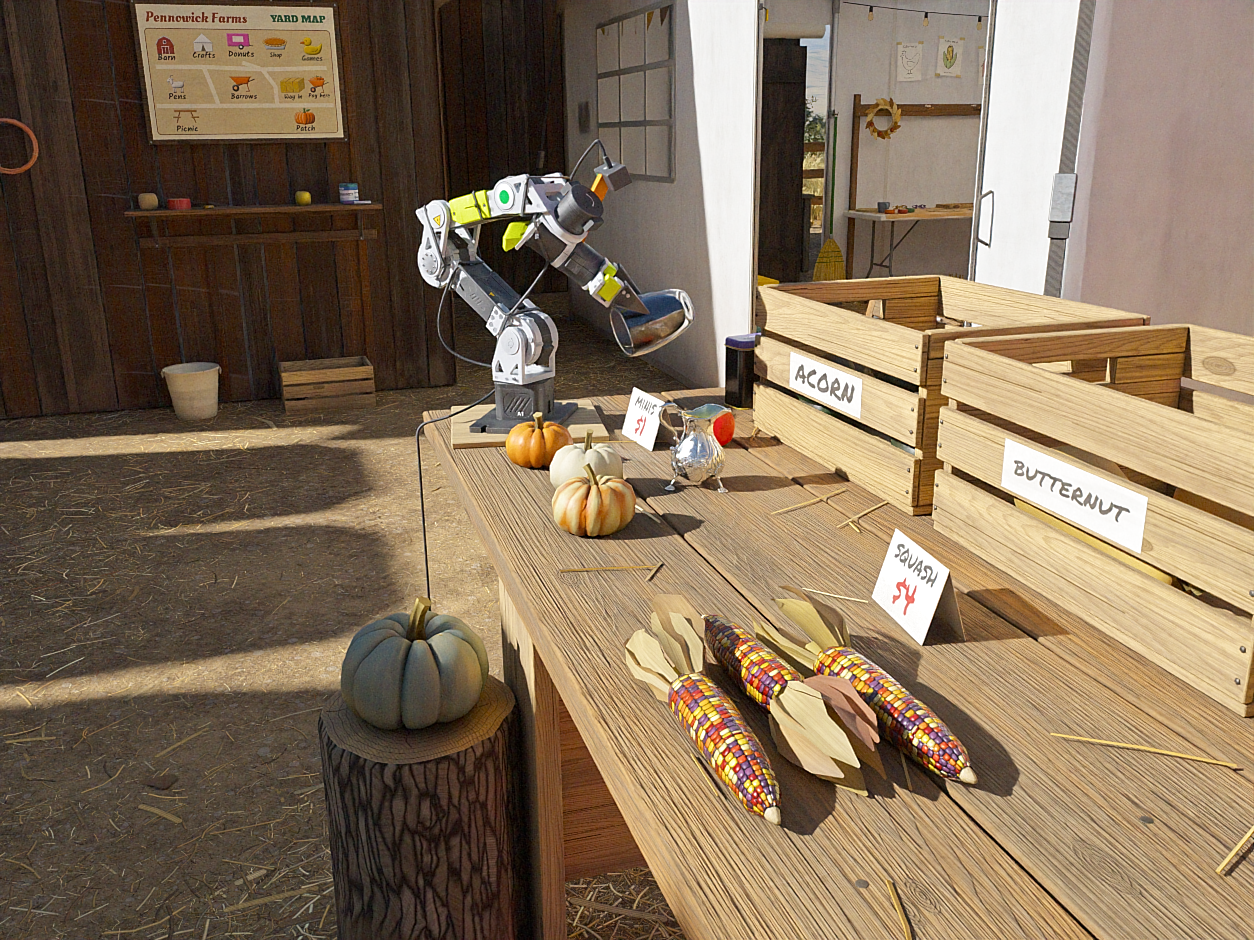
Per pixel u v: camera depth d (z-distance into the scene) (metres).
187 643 3.057
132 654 2.995
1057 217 2.758
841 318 1.407
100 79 5.236
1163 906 0.645
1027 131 3.164
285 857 2.140
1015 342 1.203
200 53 5.298
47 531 3.952
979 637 0.991
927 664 0.942
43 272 5.396
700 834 0.717
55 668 2.921
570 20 7.591
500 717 1.735
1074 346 1.225
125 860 2.137
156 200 5.306
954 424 1.191
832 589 1.099
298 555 3.693
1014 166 3.236
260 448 4.980
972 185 9.115
